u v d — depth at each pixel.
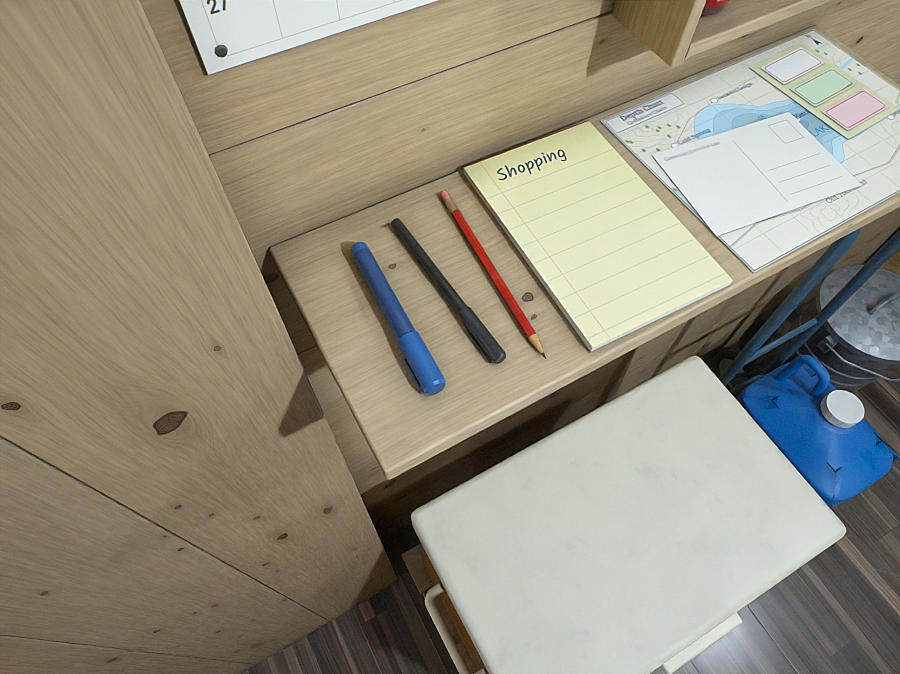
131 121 0.252
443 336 0.453
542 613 0.861
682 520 0.927
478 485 0.952
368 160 0.477
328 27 0.368
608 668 0.828
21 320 0.303
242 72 0.368
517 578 0.884
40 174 0.250
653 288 0.466
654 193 0.514
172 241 0.312
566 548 0.906
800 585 1.438
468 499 0.941
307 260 0.487
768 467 0.970
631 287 0.466
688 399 1.027
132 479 0.473
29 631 0.598
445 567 0.892
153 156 0.269
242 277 0.358
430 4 0.397
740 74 0.602
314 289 0.473
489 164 0.530
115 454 0.435
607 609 0.865
